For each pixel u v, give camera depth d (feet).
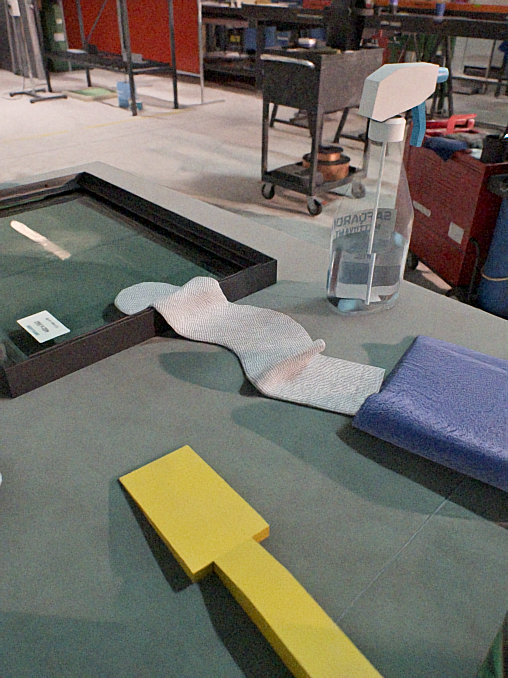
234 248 2.536
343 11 9.451
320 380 1.852
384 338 2.089
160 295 2.229
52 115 17.573
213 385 1.836
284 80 9.780
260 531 1.317
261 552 1.255
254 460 1.558
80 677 1.075
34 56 22.550
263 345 2.019
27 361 1.741
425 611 1.198
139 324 1.996
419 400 1.719
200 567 1.233
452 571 1.279
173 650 1.121
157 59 20.021
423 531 1.369
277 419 1.702
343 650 1.062
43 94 20.420
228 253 2.545
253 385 1.840
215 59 24.138
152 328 2.047
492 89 22.844
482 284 7.163
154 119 17.337
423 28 11.328
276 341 2.042
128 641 1.134
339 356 1.986
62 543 1.324
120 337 1.960
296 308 2.264
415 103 1.875
